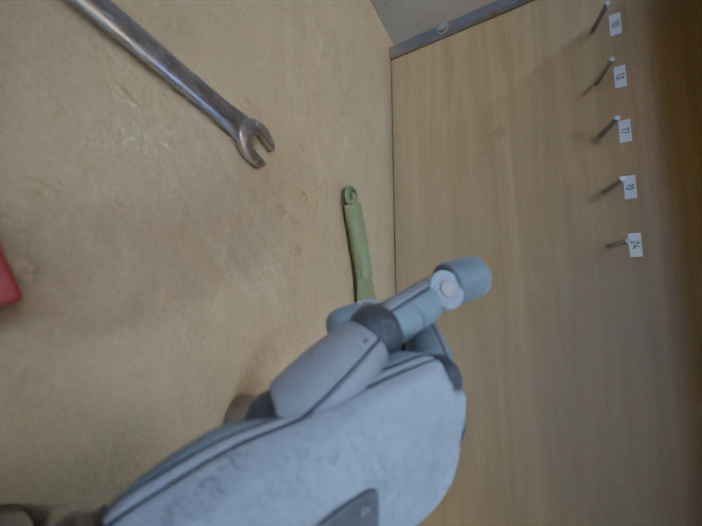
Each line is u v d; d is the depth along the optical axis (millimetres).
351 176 405
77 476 146
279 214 279
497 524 424
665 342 353
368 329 105
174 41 199
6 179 130
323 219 342
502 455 427
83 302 151
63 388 143
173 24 199
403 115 539
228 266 227
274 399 87
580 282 397
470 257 136
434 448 93
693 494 334
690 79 358
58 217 144
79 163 152
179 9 203
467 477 447
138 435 169
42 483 135
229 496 66
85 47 157
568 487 388
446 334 476
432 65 519
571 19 422
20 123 135
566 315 401
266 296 260
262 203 261
